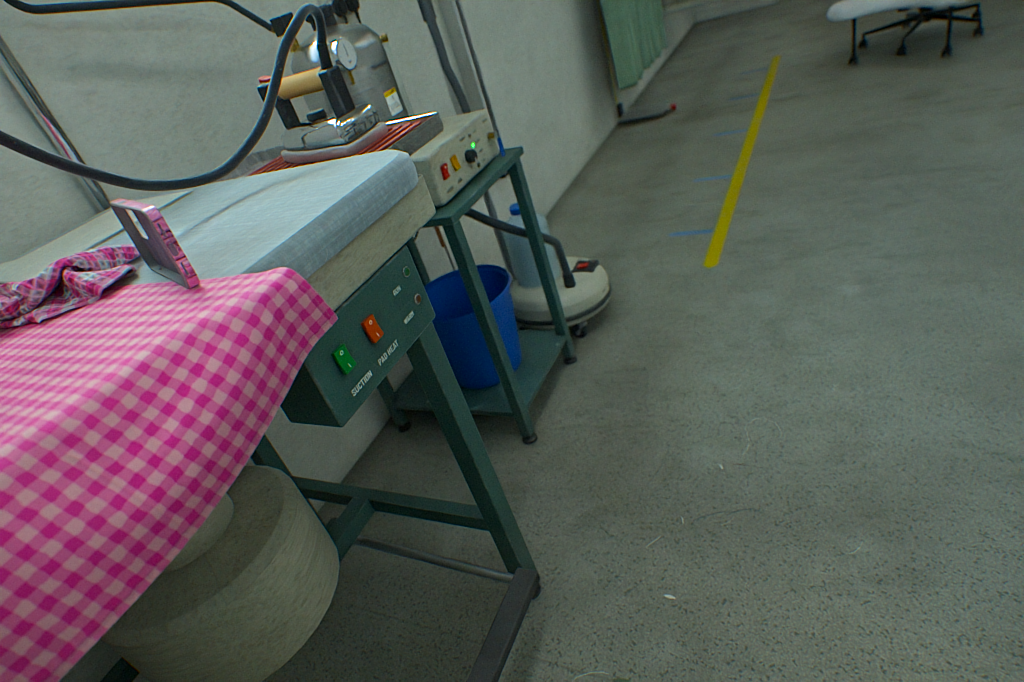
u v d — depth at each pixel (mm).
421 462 1693
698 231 2310
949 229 1857
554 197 2961
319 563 974
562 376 1824
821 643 1020
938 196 2024
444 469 1642
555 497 1448
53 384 494
